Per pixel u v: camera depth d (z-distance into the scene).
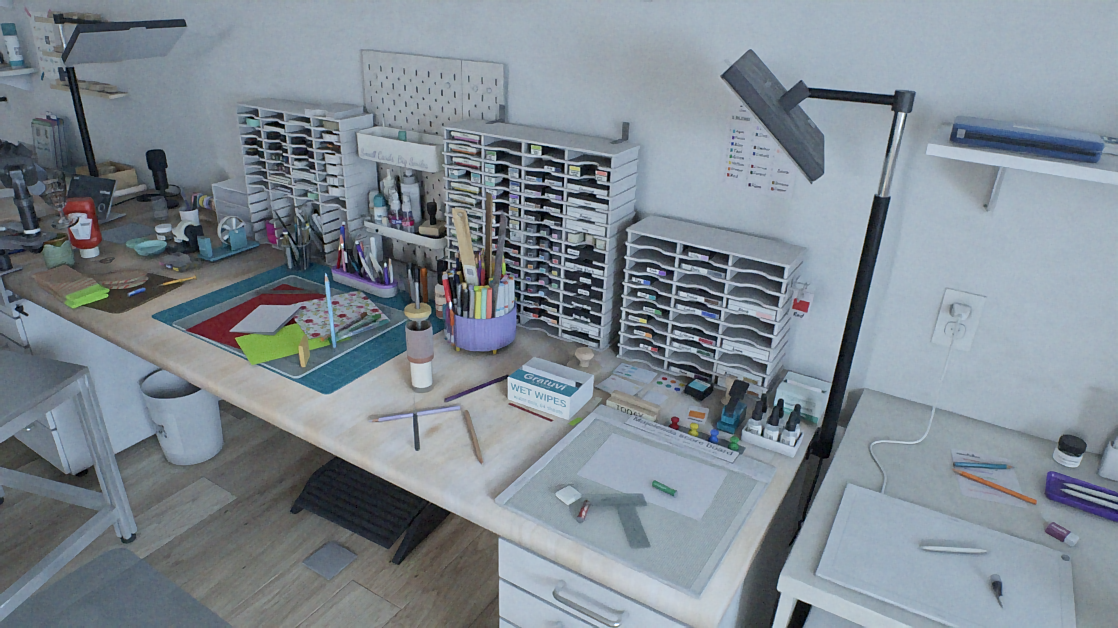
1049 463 1.248
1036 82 1.132
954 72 1.189
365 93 1.910
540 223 1.587
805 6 1.275
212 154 2.371
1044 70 1.120
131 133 2.594
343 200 1.951
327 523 2.148
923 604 0.949
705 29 1.384
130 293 1.766
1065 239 1.188
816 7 1.266
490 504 1.134
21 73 2.759
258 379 1.448
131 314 1.692
